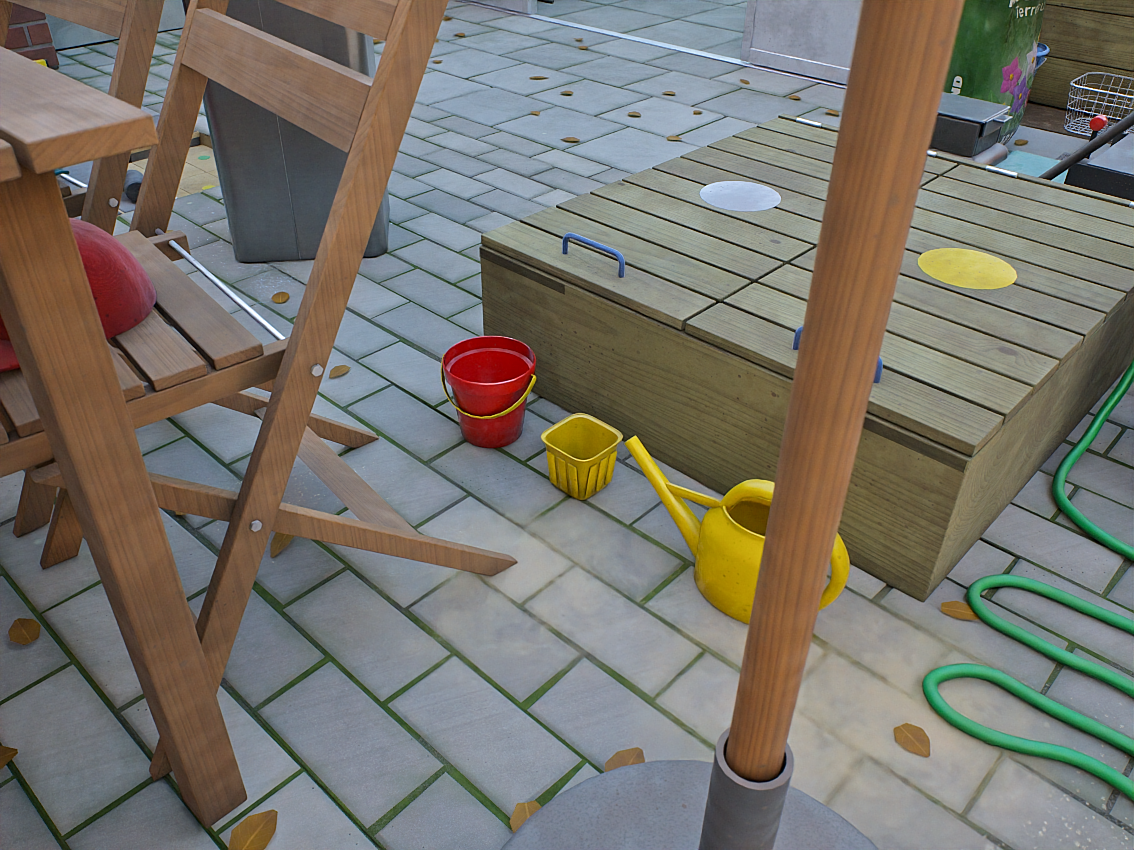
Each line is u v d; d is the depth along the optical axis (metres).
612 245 1.550
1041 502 1.425
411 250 2.143
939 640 1.200
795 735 1.076
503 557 1.284
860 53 0.370
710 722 1.090
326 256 0.863
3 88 0.628
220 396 0.907
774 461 1.326
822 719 1.097
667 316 1.359
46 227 0.615
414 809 0.996
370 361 1.743
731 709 1.105
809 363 0.448
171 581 0.807
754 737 0.600
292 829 0.976
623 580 1.279
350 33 1.832
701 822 0.915
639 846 0.891
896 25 0.354
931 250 1.544
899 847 0.967
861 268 0.410
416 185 2.469
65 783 1.019
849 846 0.910
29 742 1.060
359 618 1.221
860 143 0.383
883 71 0.365
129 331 0.928
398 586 1.267
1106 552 1.334
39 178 0.599
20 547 1.324
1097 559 1.321
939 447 1.131
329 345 0.907
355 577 1.282
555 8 4.288
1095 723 1.072
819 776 1.033
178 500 0.903
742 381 1.306
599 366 1.504
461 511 1.395
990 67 2.455
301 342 0.885
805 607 0.531
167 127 1.125
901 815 0.996
